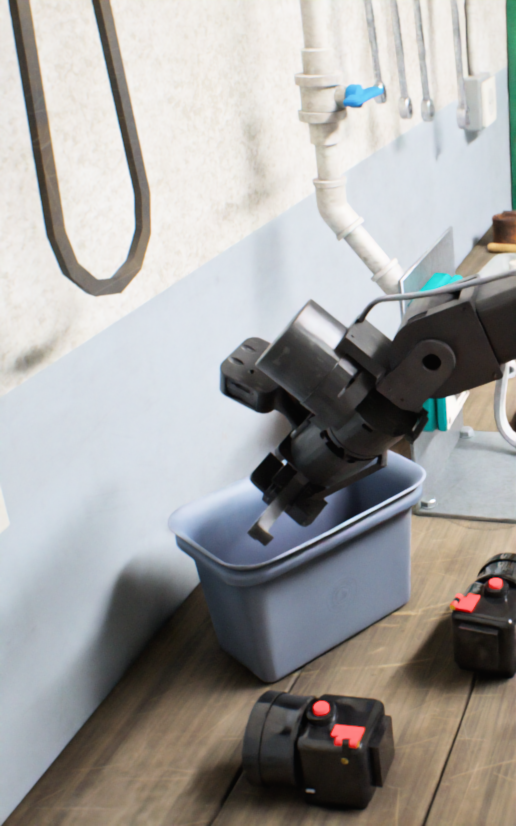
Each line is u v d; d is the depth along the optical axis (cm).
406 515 96.4
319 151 111.2
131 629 94.6
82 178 83.9
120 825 77.5
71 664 86.0
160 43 94.0
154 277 95.2
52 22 79.2
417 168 171.4
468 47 196.7
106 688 91.2
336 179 112.8
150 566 97.2
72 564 85.4
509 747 83.7
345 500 103.6
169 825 77.4
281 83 119.1
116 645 92.4
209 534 93.3
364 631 97.7
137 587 95.2
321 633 93.2
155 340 95.9
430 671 92.3
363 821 77.2
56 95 80.2
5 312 75.9
